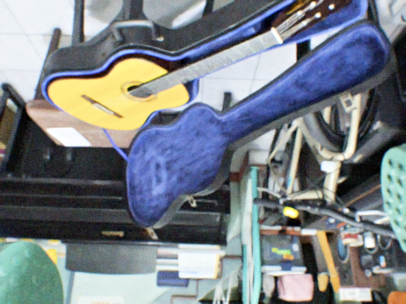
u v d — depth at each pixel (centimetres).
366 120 142.2
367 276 208.1
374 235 198.9
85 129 153.3
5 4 148.7
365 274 208.5
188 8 147.8
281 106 94.4
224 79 195.5
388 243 174.2
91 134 158.0
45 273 8.8
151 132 136.4
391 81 160.6
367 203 149.6
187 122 122.0
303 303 294.1
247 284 293.6
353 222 110.7
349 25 80.6
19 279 7.8
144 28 92.7
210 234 195.5
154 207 126.0
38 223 196.4
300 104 90.3
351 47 83.2
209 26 88.1
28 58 183.7
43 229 194.9
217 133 110.2
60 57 103.2
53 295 8.8
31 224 196.0
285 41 86.6
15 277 7.7
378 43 78.4
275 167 280.7
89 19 155.7
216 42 86.5
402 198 7.1
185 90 105.5
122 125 129.8
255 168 280.8
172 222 195.2
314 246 261.5
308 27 81.1
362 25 79.7
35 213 188.2
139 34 91.8
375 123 159.3
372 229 106.6
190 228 196.8
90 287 301.5
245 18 80.7
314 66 89.4
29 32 164.7
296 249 270.0
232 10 84.7
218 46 89.4
